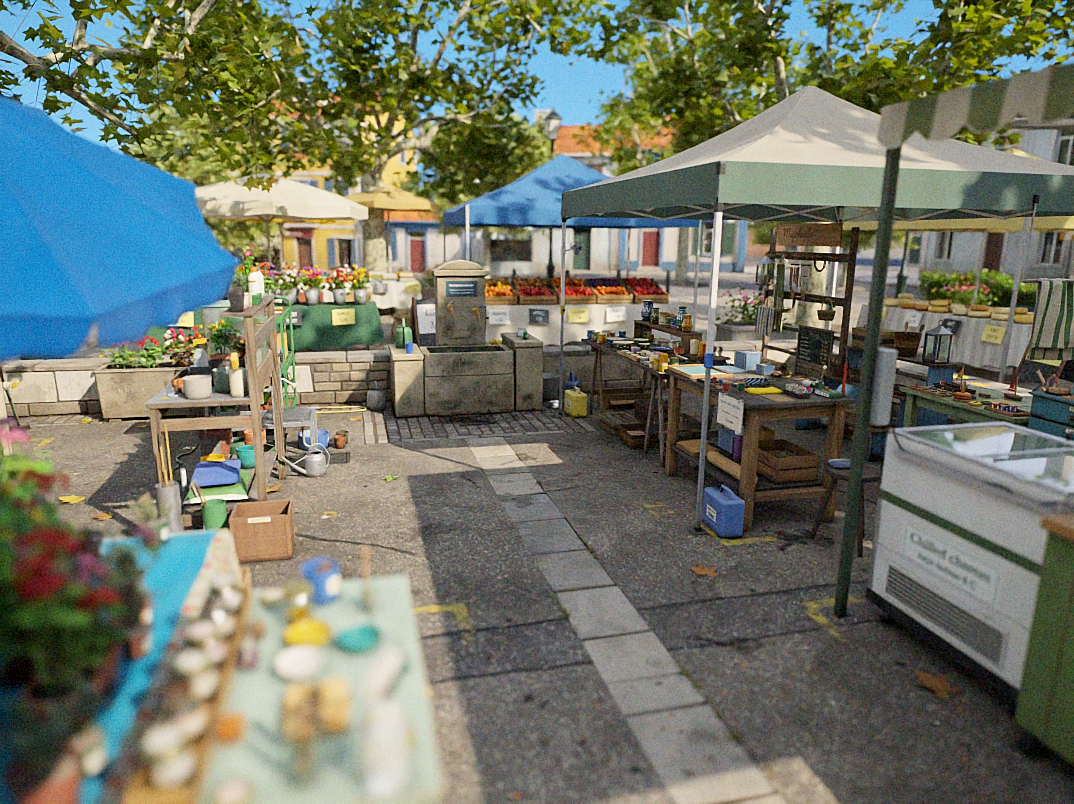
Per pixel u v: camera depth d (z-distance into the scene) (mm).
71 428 6495
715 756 2468
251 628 1594
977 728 2622
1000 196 4351
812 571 3855
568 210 6534
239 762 1222
